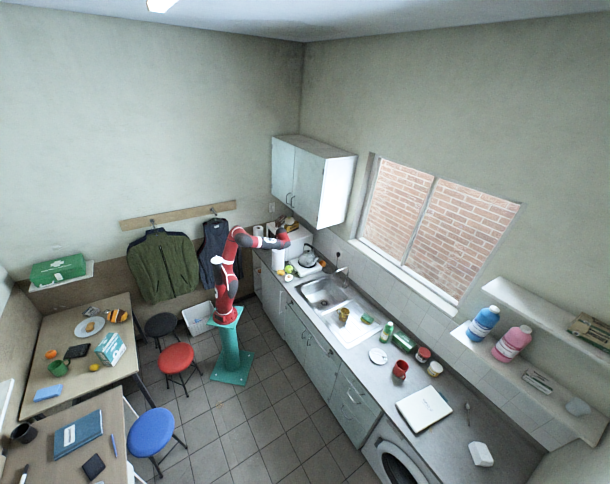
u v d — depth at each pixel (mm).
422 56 1349
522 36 1014
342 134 1997
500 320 1367
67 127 1617
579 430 1048
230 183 2396
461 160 1322
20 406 1575
